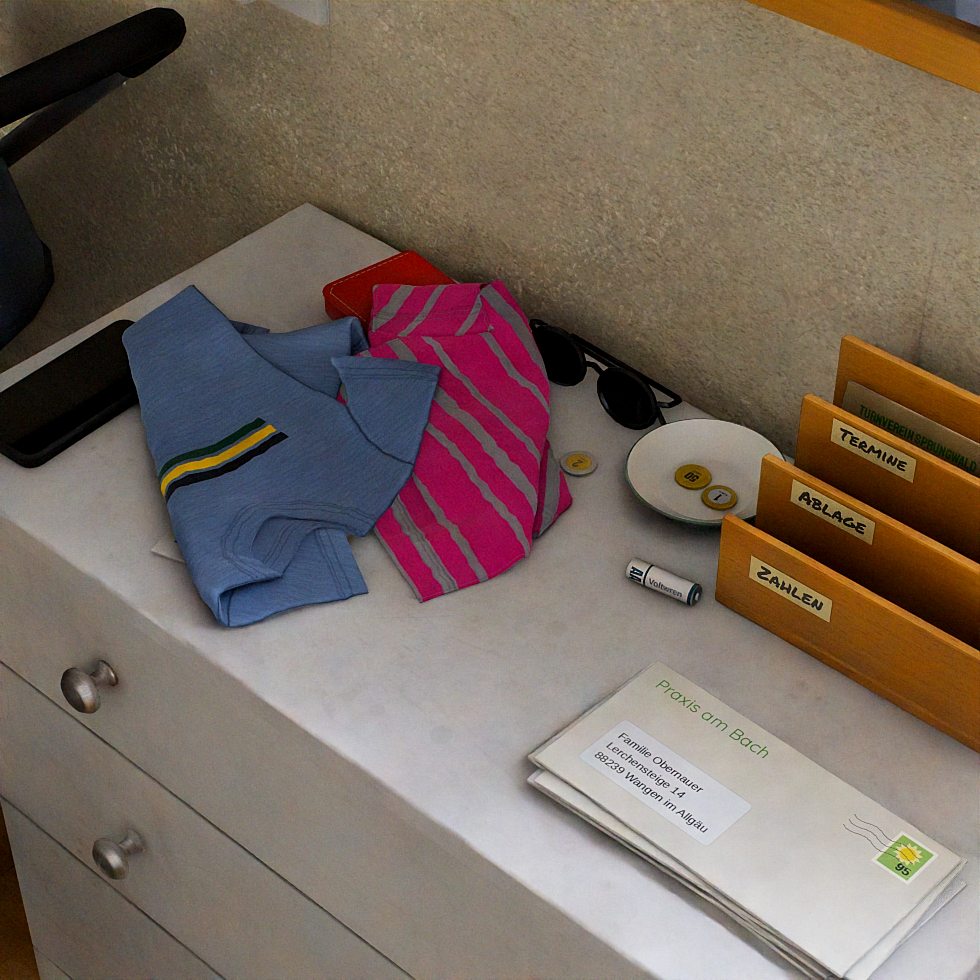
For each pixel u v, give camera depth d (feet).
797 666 4.250
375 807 4.170
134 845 5.080
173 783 4.787
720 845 3.836
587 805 3.921
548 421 4.742
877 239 4.340
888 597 4.208
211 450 4.702
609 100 4.677
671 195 4.690
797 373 4.692
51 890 5.691
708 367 4.883
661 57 4.506
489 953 4.142
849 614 4.126
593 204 4.880
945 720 4.086
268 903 4.752
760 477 4.296
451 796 3.989
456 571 4.453
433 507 4.593
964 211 4.151
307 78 5.387
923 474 4.152
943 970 3.686
